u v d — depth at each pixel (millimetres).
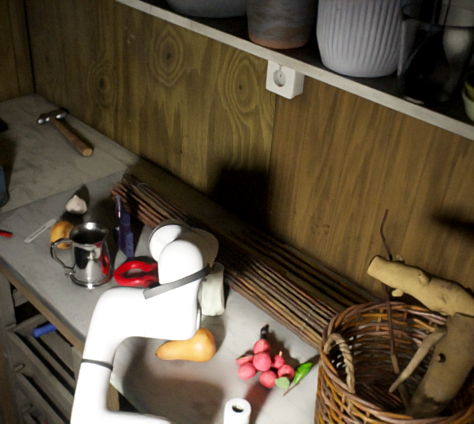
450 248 1275
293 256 1588
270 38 1029
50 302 1396
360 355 1193
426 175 1255
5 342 1850
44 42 2197
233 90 1579
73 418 944
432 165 1237
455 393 996
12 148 1996
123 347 1287
